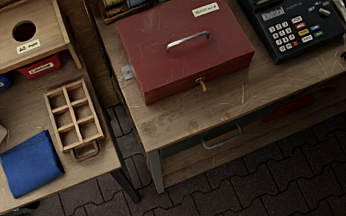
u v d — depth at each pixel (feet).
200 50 3.087
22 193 3.098
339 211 5.685
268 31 3.279
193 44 3.108
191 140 3.325
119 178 3.806
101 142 3.271
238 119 3.310
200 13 3.212
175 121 3.181
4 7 3.235
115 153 3.234
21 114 3.384
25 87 3.478
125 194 5.893
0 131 3.207
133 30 3.172
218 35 3.132
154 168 4.001
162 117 3.197
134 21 3.203
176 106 3.228
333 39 3.369
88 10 3.861
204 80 3.225
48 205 5.861
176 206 5.807
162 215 5.763
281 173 5.935
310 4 3.355
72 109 3.289
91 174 3.175
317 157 6.003
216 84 3.288
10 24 3.207
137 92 3.283
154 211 5.789
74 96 3.409
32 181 3.095
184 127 3.160
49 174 3.099
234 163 6.018
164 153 3.369
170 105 3.232
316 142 6.091
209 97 3.248
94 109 3.285
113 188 5.934
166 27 3.173
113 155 3.228
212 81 3.299
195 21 3.186
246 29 3.475
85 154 3.238
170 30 3.161
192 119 3.183
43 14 3.231
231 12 3.209
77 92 3.422
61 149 3.164
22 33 3.436
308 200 5.766
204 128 3.154
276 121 4.730
